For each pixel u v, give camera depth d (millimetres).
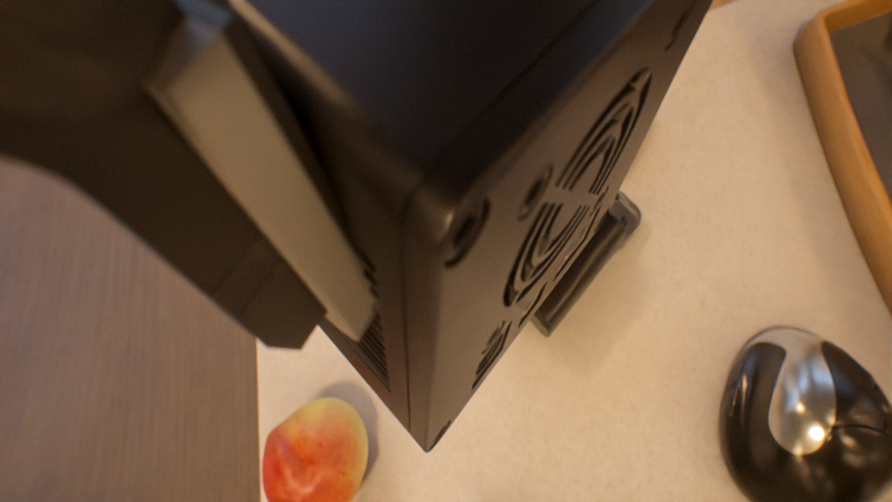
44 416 1375
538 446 389
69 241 1534
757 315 383
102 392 1361
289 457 353
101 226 1527
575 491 375
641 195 428
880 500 343
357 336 58
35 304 1489
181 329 1366
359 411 428
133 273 1453
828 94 397
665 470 366
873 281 376
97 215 1543
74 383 1387
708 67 448
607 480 372
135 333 1394
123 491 1267
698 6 66
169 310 1391
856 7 411
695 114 438
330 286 50
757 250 396
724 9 461
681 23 64
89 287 1471
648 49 56
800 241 391
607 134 63
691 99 443
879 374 360
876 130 397
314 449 354
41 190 1612
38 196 1607
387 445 414
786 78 430
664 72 73
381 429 419
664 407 378
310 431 360
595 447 380
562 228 74
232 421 1258
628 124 72
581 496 373
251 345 1307
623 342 397
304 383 446
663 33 58
